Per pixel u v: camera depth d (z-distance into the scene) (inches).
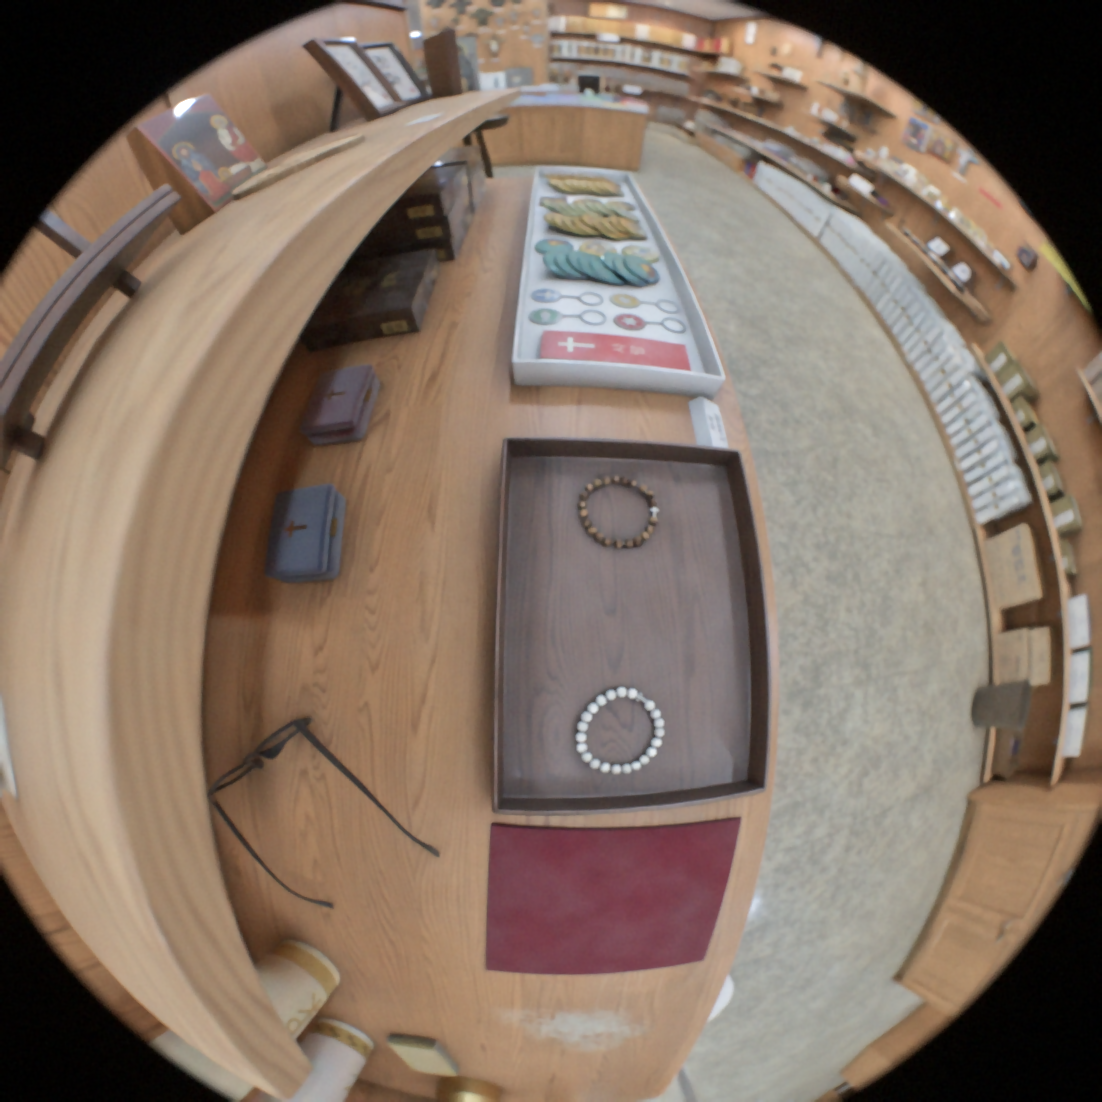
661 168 65.46
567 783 9.66
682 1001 7.02
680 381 12.13
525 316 13.95
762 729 9.17
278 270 2.10
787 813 27.25
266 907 8.14
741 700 10.09
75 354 2.58
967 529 34.41
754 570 10.36
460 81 7.95
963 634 30.44
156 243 4.00
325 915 8.32
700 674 10.34
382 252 14.50
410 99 7.86
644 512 11.58
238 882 8.34
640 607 10.86
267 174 3.29
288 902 8.34
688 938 7.96
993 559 29.63
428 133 3.51
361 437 12.50
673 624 10.72
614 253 14.38
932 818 24.08
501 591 10.16
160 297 2.14
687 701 10.15
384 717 10.31
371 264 13.86
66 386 2.13
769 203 62.44
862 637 31.32
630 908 8.48
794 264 49.75
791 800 27.58
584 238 16.00
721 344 40.99
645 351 12.76
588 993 7.49
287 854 8.94
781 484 35.68
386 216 12.12
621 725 10.05
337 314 12.77
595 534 11.23
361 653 10.78
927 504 35.35
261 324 2.18
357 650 10.80
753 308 43.71
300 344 14.42
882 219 33.04
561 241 15.53
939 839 22.65
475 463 12.26
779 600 32.60
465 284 14.97
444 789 9.77
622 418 12.65
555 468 11.99
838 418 38.37
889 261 34.71
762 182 61.93
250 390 2.30
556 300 14.18
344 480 12.25
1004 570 27.05
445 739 10.15
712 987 7.14
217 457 2.09
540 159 61.16
